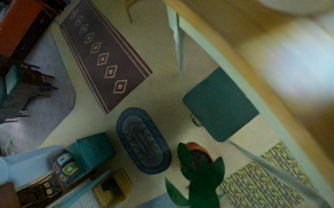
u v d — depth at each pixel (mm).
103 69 1089
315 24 98
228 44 123
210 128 430
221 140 417
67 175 605
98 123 1067
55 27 1418
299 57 102
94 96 1101
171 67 911
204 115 437
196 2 135
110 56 1078
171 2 158
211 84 436
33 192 933
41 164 929
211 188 228
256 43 114
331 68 93
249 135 734
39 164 911
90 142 782
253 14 116
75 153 687
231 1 123
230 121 408
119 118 999
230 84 416
